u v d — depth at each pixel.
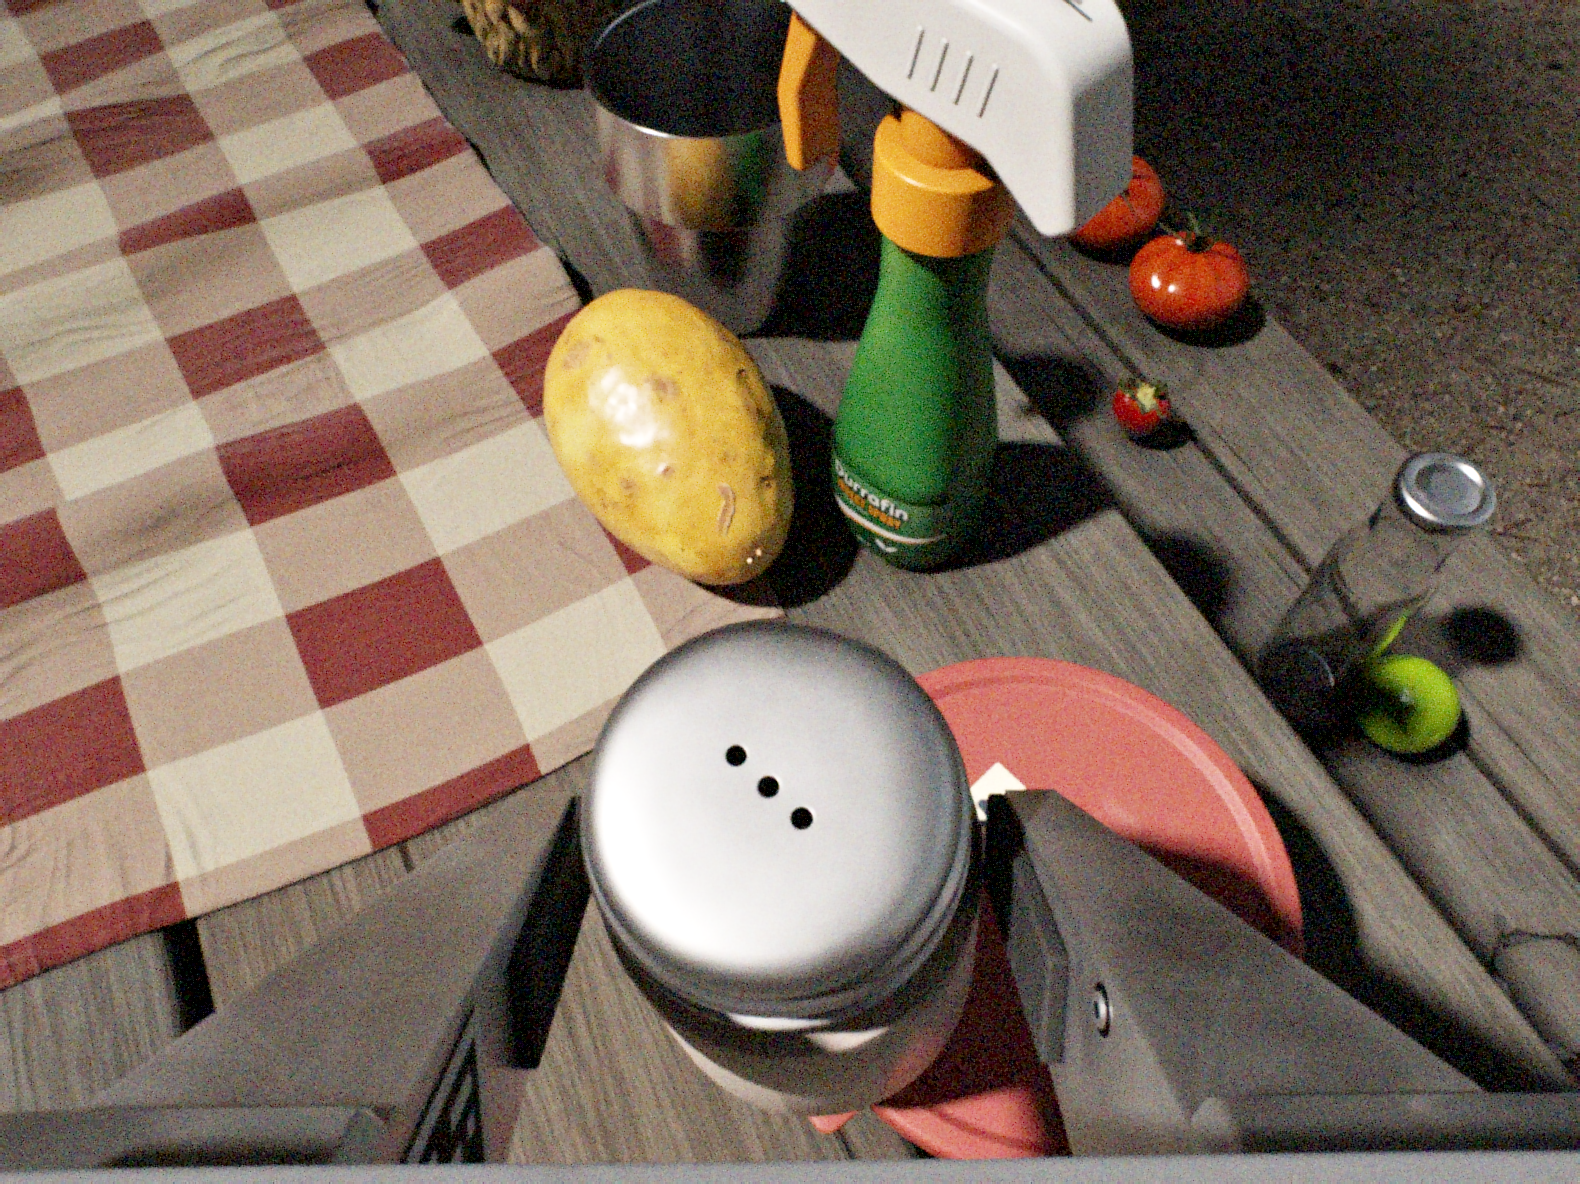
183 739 0.322
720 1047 0.121
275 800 0.312
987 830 0.128
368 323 0.407
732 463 0.309
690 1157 0.265
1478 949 0.590
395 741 0.321
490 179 0.447
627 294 0.329
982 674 0.256
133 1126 0.063
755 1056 0.120
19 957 0.289
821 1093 0.153
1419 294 1.454
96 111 0.460
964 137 0.223
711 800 0.104
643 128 0.321
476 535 0.358
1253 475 0.755
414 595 0.347
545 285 0.404
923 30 0.212
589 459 0.315
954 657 0.335
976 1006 0.220
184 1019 0.284
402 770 0.316
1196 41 1.746
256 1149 0.061
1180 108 1.658
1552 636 0.689
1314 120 1.642
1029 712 0.253
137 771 0.317
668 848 0.103
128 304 0.405
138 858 0.303
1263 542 0.726
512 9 0.448
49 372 0.393
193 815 0.310
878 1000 0.111
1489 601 0.702
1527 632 0.690
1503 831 0.624
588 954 0.290
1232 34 1.755
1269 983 0.086
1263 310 0.835
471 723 0.324
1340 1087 0.073
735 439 0.311
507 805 0.124
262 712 0.326
